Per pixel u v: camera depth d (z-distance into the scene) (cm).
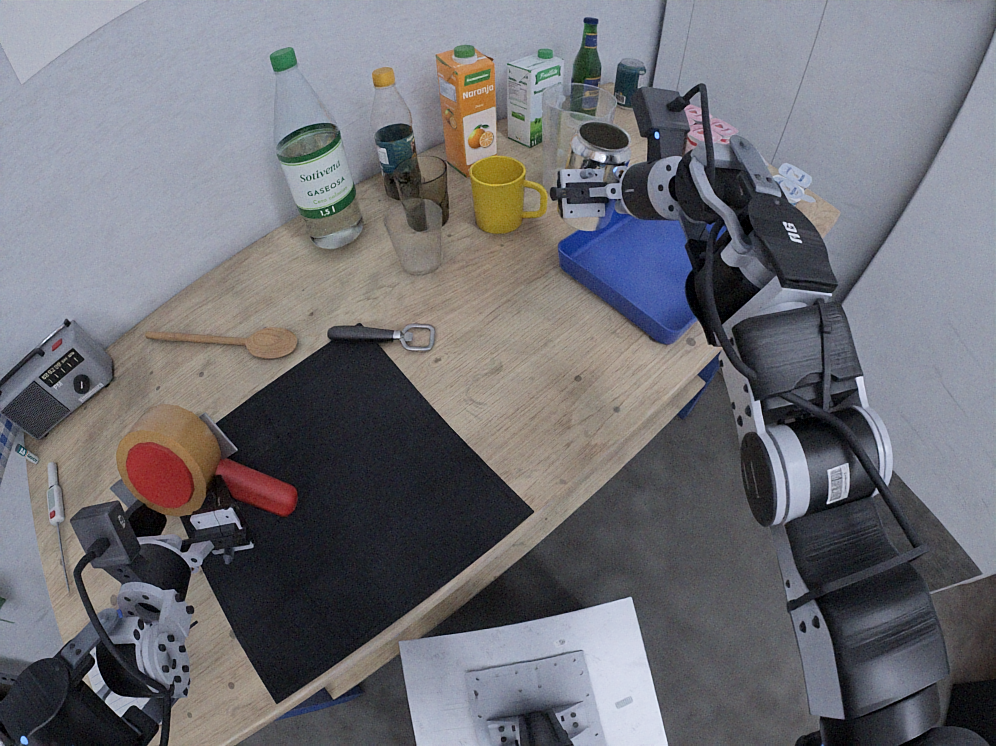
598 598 123.8
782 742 95.4
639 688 71.9
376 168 79.9
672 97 34.5
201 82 47.1
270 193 68.2
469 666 75.1
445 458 51.2
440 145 84.8
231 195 63.1
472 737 67.9
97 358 53.6
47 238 42.8
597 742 66.1
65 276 48.4
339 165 58.0
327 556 45.2
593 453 51.5
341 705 106.6
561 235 69.9
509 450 51.8
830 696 15.8
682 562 128.1
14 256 39.5
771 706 102.2
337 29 55.1
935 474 93.4
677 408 127.7
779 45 76.0
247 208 66.9
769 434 23.9
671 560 128.7
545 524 111.7
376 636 41.2
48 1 22.6
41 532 43.6
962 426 80.5
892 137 68.5
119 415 54.1
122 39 34.3
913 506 104.5
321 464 50.7
